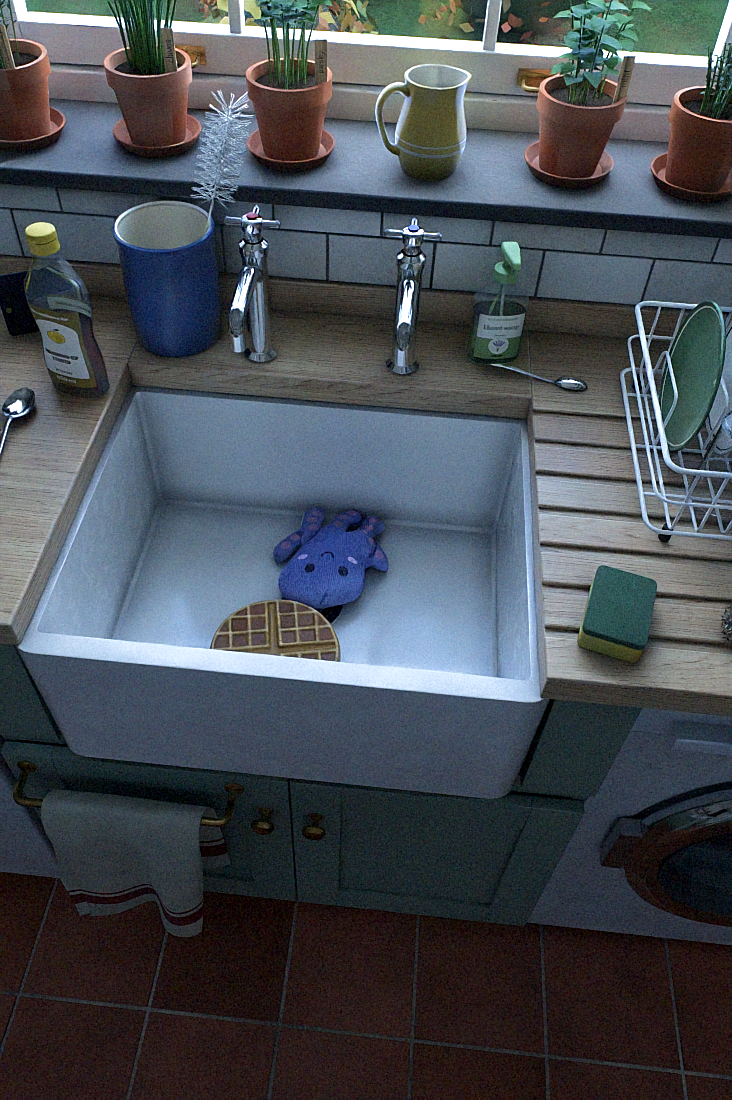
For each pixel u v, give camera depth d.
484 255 1.201
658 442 1.123
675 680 0.884
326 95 1.117
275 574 1.295
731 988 1.540
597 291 1.225
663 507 1.046
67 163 1.167
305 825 1.217
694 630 0.926
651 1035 1.487
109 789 1.258
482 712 0.935
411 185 1.153
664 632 0.923
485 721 0.949
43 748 1.188
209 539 1.337
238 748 1.059
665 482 1.077
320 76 1.102
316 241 1.210
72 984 1.514
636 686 0.879
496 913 1.462
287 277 1.262
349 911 1.608
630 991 1.532
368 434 1.244
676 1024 1.503
